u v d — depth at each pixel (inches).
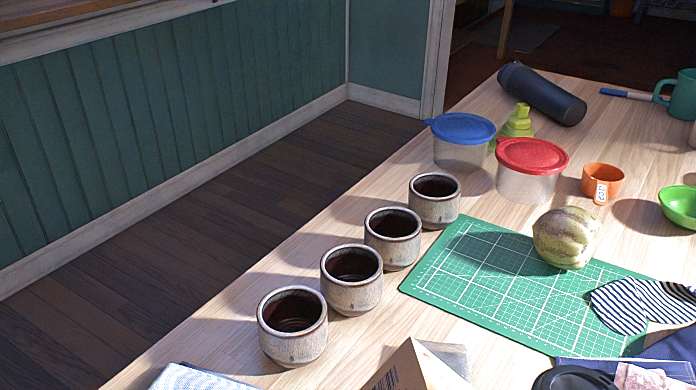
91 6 65.84
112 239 87.61
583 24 188.82
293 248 32.72
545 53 164.02
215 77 96.12
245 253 84.90
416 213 33.42
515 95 51.09
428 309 28.60
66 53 72.80
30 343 69.93
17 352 68.76
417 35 116.91
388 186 38.61
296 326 26.82
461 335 27.15
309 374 25.11
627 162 41.71
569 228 29.17
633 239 33.78
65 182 78.59
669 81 47.44
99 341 70.18
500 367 25.56
